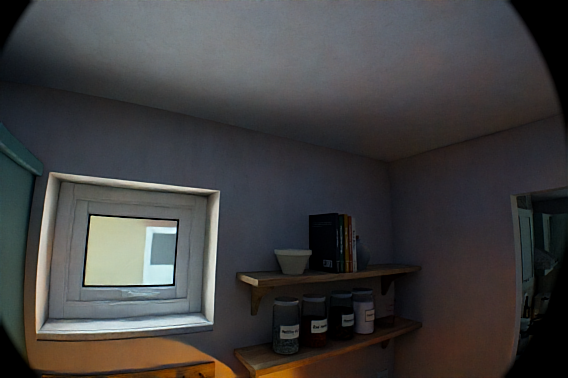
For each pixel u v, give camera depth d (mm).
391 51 663
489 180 1133
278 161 1250
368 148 1423
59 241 920
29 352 671
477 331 1080
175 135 1029
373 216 1516
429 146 1356
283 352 956
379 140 1301
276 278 930
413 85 812
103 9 527
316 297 1077
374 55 684
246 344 1034
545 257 2101
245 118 1092
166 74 789
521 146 1019
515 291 971
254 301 1045
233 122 1133
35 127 791
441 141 1277
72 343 748
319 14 557
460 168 1262
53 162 808
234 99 940
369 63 719
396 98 899
